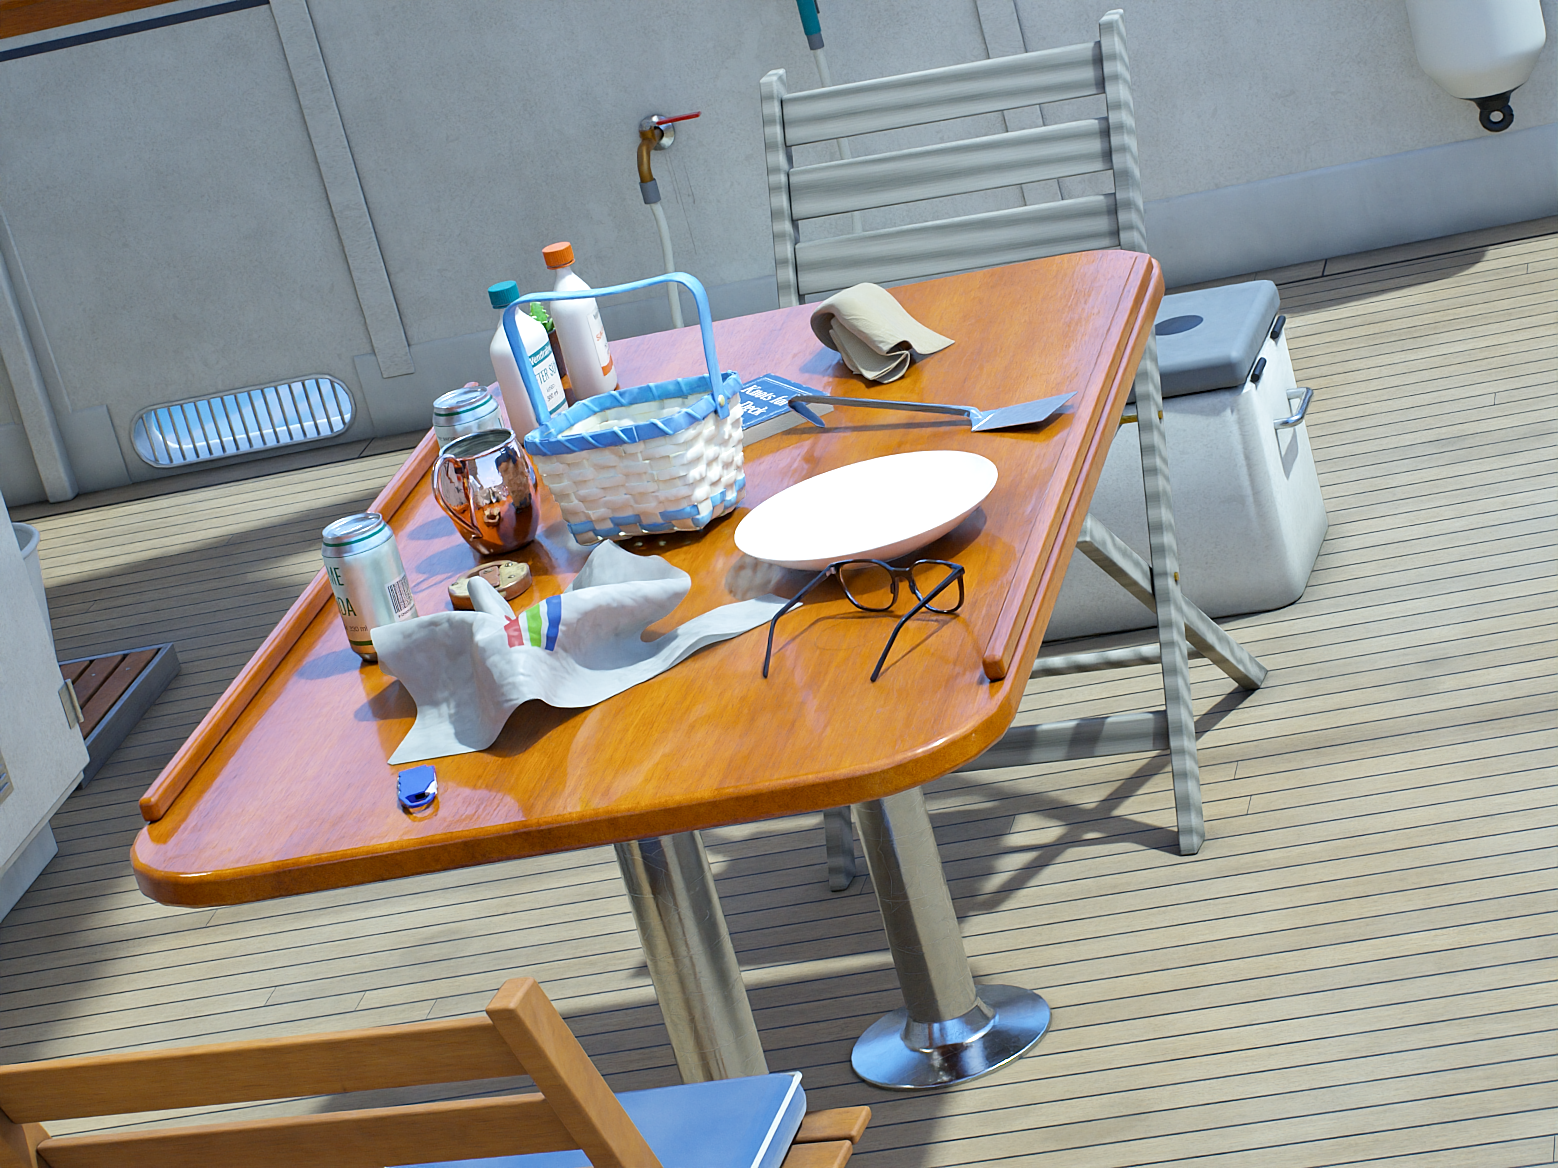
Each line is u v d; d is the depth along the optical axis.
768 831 5.136
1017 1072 4.370
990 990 4.547
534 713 3.551
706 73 6.853
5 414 7.277
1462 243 6.673
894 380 4.185
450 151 6.974
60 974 5.269
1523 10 6.428
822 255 5.002
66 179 7.106
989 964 4.629
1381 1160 4.010
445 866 3.349
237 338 7.155
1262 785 4.899
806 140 5.022
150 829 3.519
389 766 3.518
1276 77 6.698
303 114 6.994
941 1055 4.421
